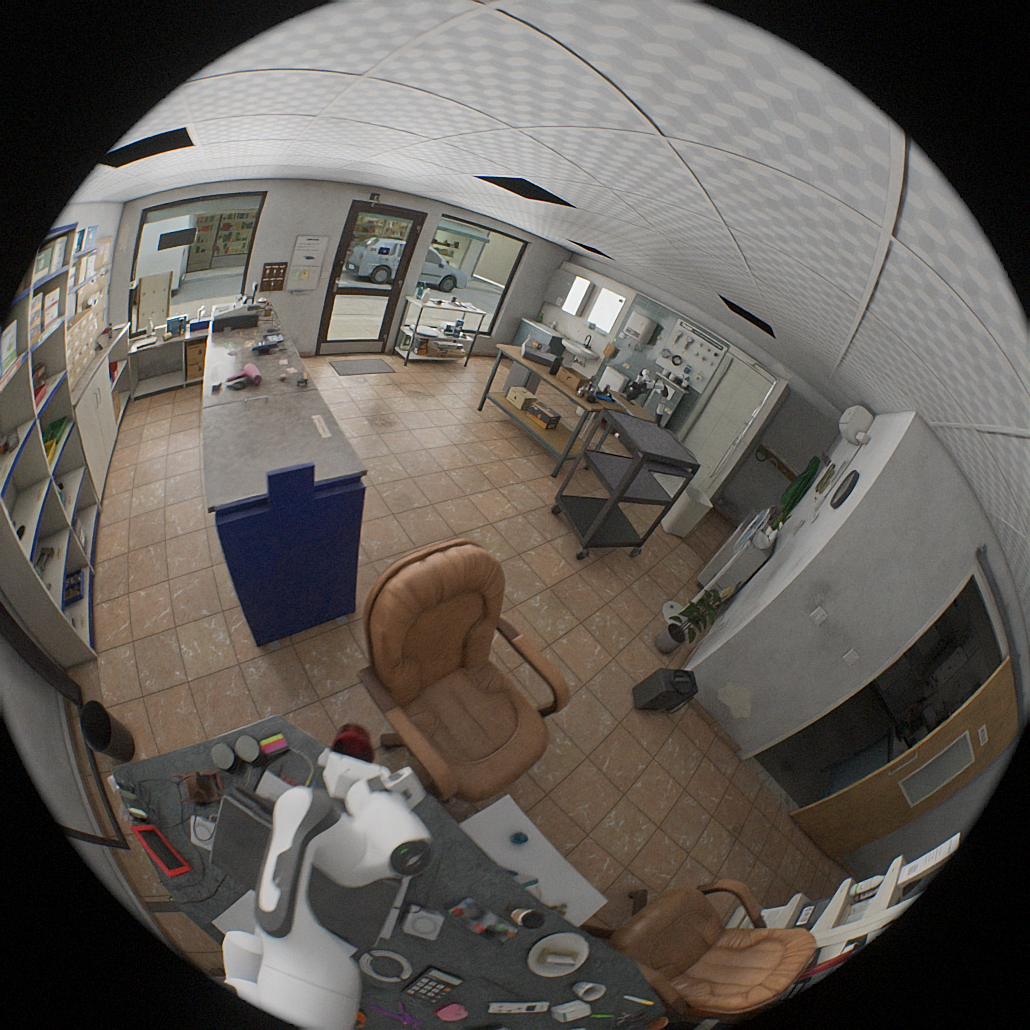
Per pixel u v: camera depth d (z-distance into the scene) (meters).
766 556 2.713
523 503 3.219
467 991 0.284
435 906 0.525
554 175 1.202
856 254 0.405
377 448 3.042
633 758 1.782
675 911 0.727
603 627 2.495
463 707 1.311
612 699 2.067
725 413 4.322
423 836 0.338
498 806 1.070
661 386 3.276
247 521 1.041
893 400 1.099
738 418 4.206
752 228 0.749
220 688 1.222
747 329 3.201
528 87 0.397
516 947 0.427
